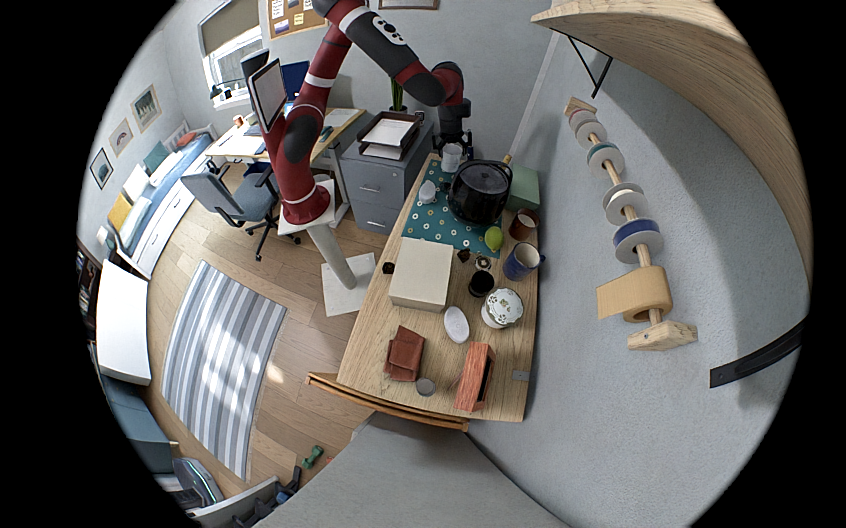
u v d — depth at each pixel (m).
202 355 0.917
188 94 0.966
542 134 0.917
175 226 1.379
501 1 0.635
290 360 1.128
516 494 0.253
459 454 0.502
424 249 0.541
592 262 0.409
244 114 1.431
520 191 0.716
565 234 0.560
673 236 0.205
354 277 1.397
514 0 0.611
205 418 0.657
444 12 0.754
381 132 1.108
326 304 1.356
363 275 1.503
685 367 0.131
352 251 1.598
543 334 0.533
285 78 0.967
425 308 0.528
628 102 0.303
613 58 0.324
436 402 0.439
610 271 0.343
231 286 1.265
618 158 0.299
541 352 0.510
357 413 1.049
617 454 0.157
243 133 1.134
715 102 0.052
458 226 0.698
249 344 1.097
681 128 0.172
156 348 0.700
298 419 0.940
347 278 1.296
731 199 0.099
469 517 0.174
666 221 0.221
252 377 0.988
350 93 1.302
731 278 0.097
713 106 0.063
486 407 0.443
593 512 0.108
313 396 1.046
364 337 0.494
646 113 0.253
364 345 0.485
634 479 0.101
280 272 1.418
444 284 0.502
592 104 0.465
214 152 1.034
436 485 0.283
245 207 1.118
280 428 0.869
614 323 0.295
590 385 0.293
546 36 0.754
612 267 0.340
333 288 1.421
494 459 0.477
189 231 1.401
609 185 0.386
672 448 0.084
